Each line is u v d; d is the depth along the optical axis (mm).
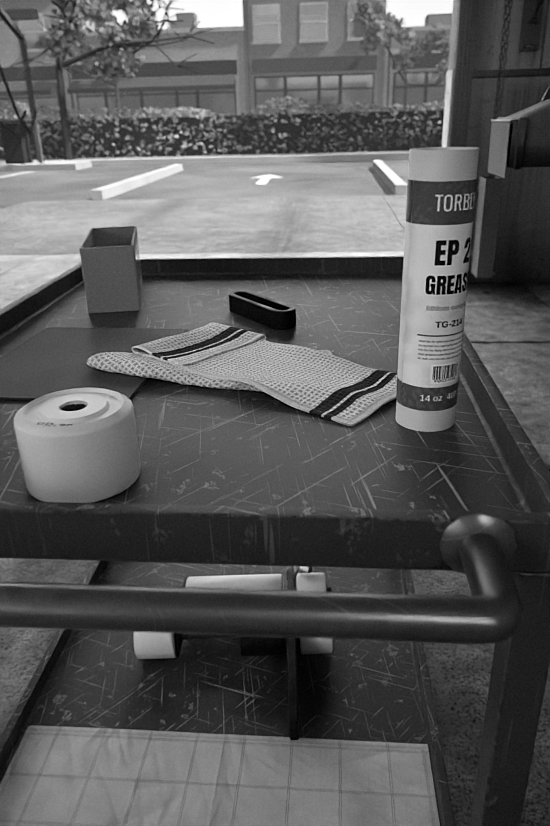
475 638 353
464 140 3899
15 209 8620
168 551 446
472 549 405
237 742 947
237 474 537
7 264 5265
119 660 1098
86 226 7071
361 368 730
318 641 1052
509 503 488
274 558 441
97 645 1131
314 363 750
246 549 440
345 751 930
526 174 4044
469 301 3902
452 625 351
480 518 414
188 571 1310
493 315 3623
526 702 476
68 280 1130
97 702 1020
